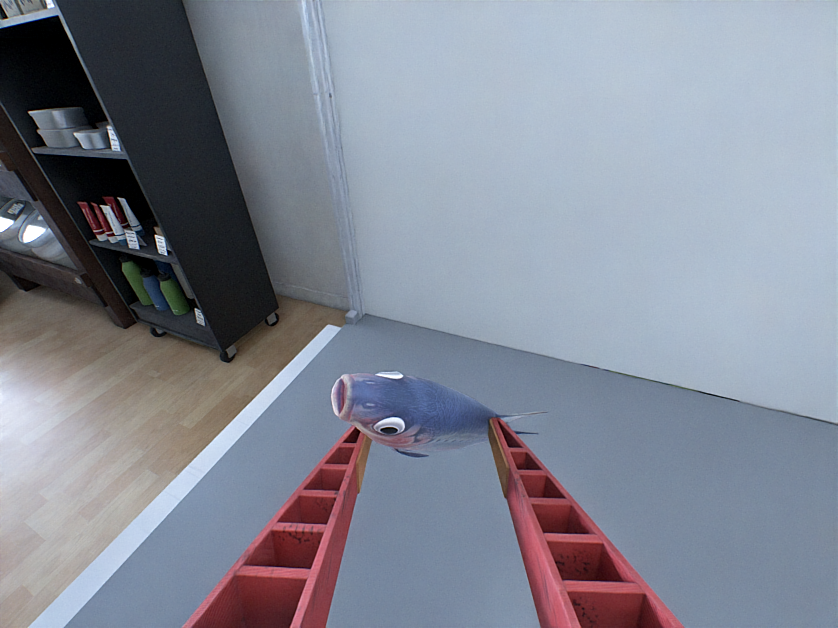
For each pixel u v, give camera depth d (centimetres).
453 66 36.3
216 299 137.6
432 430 14.1
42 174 138.6
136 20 94.2
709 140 31.4
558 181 38.5
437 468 38.4
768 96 28.4
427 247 50.2
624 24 29.5
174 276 164.3
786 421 41.3
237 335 151.4
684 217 35.5
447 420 14.4
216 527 34.2
